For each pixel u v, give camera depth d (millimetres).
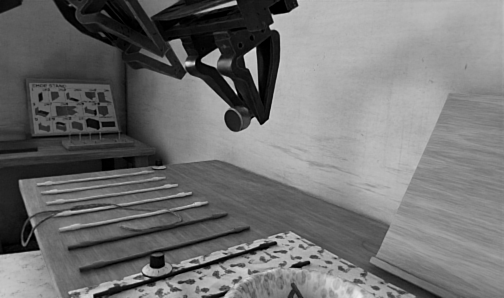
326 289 446
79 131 1932
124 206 840
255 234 717
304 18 990
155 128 1908
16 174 1975
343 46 893
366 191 870
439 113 716
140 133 2091
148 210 817
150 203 867
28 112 1957
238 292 409
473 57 653
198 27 280
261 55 295
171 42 1668
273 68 293
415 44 745
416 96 752
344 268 601
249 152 1243
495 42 620
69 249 621
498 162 540
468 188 555
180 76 369
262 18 225
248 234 716
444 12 689
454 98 641
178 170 1189
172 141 1747
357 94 870
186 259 607
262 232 728
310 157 1011
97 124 1999
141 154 1684
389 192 820
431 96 726
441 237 550
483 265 491
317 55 962
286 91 1070
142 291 510
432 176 604
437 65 711
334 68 920
